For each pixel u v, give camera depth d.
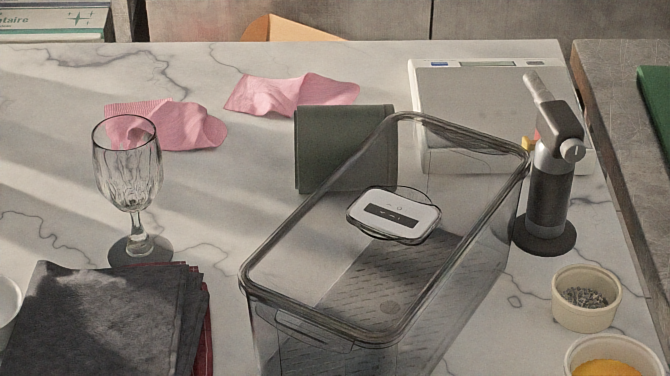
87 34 2.748
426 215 1.041
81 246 1.215
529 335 1.110
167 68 1.499
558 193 1.166
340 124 1.227
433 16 2.691
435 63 1.450
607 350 1.051
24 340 1.054
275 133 1.381
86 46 1.543
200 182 1.304
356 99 1.440
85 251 1.208
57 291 1.111
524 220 1.229
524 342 1.102
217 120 1.398
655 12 2.694
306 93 1.446
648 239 1.224
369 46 1.544
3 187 1.296
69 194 1.286
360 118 1.233
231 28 2.702
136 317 1.084
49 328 1.071
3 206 1.269
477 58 1.483
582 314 1.090
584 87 1.496
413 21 2.698
